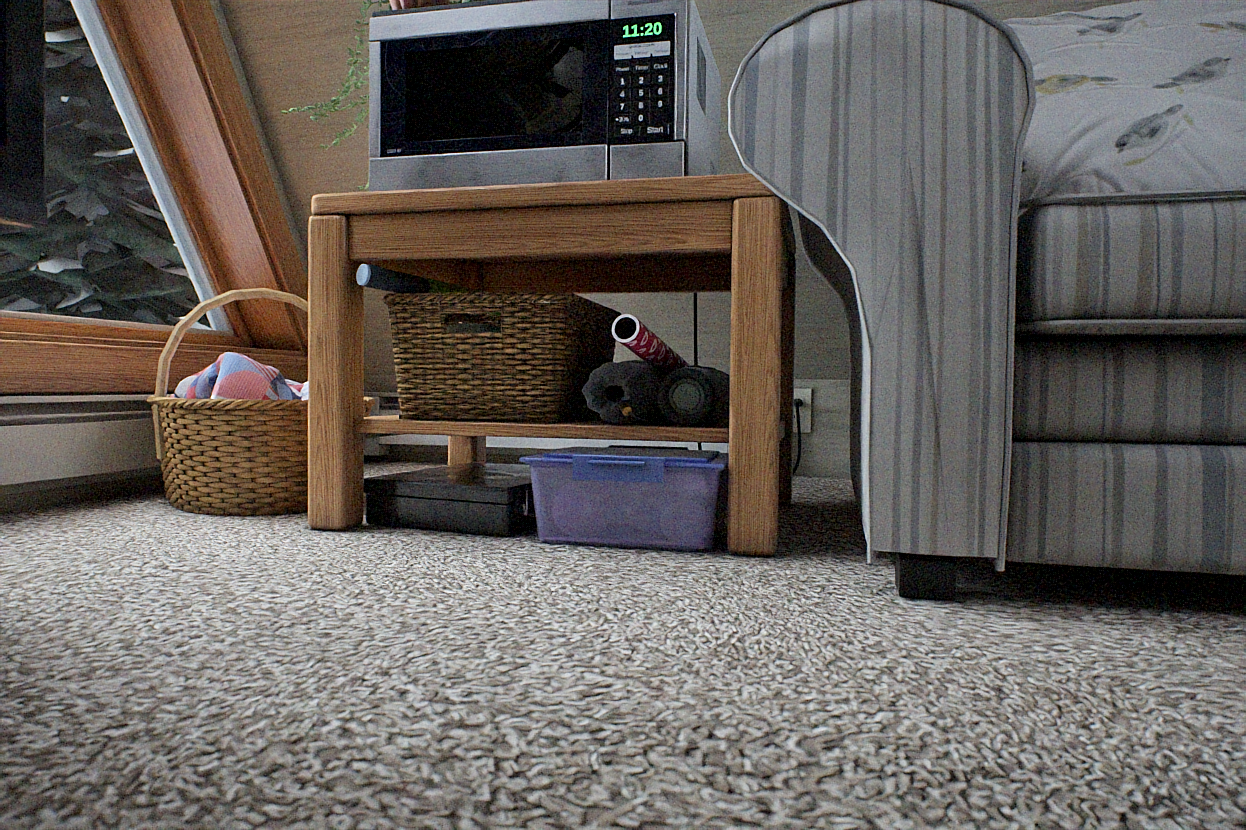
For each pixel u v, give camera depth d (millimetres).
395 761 513
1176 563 855
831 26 919
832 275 1502
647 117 1239
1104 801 473
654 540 1246
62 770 496
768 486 1123
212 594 904
